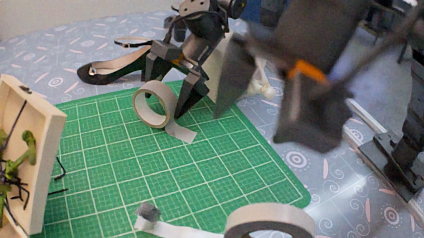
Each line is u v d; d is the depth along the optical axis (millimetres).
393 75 3294
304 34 193
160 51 466
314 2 180
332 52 196
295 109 154
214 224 420
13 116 335
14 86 305
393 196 507
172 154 522
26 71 683
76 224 374
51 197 399
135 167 484
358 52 3656
